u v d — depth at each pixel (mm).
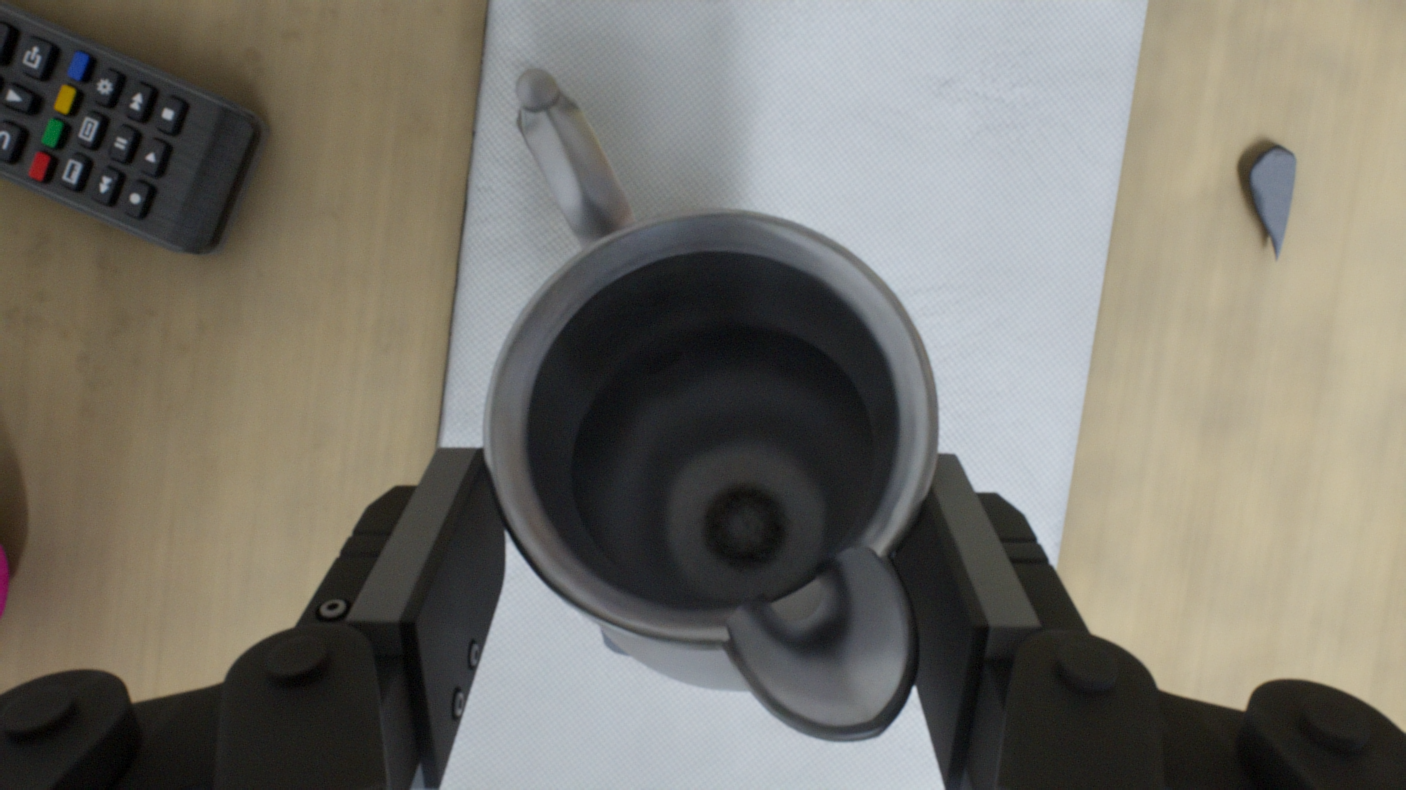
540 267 289
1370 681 304
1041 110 285
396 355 298
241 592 303
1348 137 293
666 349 177
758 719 299
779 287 129
